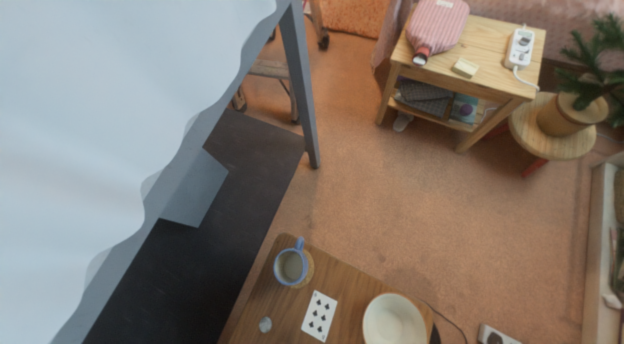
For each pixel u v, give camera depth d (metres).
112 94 0.183
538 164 1.012
